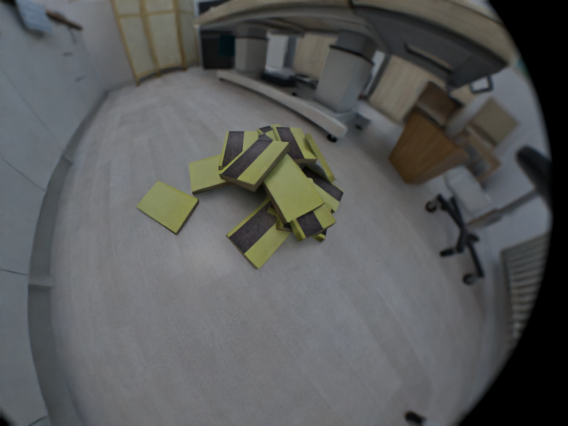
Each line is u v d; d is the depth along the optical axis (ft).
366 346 0.512
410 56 0.707
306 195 0.924
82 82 2.033
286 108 2.461
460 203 1.220
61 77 1.233
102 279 0.799
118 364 0.458
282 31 2.474
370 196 1.294
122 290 0.781
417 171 1.196
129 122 2.226
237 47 2.796
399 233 1.011
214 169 1.234
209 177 1.193
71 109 1.611
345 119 2.074
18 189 0.550
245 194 1.286
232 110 2.290
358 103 3.712
